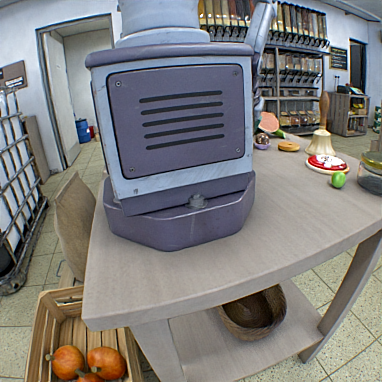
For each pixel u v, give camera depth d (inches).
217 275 8.42
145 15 8.02
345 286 17.71
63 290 29.45
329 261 42.75
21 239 50.17
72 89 182.04
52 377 20.80
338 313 18.52
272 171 17.01
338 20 117.25
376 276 35.29
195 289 7.90
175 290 7.93
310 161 17.03
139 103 7.45
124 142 7.84
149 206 9.44
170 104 7.78
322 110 18.17
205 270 8.74
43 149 107.62
